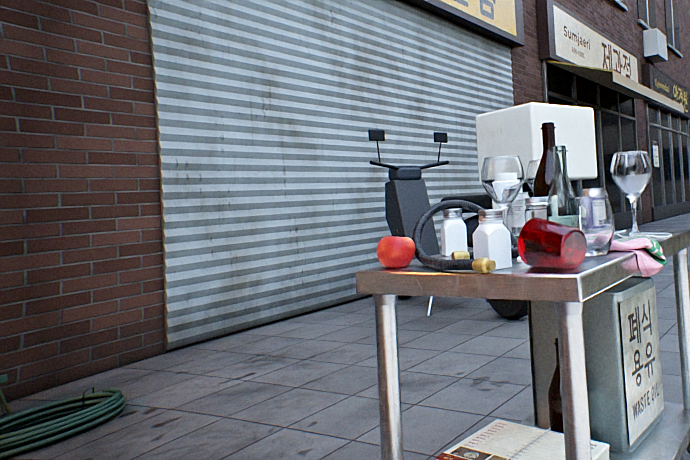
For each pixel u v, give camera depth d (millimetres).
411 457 1629
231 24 3481
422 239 4025
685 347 1453
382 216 4522
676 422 1382
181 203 3149
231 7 3486
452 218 1144
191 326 3167
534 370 1354
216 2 3406
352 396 2168
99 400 2298
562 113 2930
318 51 4066
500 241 892
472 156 5755
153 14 3094
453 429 1802
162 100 3100
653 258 1049
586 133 3048
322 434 1835
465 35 5788
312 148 3962
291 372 2535
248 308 3458
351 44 4346
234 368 2668
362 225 4334
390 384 977
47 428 2043
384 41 4684
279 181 3707
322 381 2376
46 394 2620
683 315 1454
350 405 2074
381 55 4643
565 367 815
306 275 3855
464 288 875
